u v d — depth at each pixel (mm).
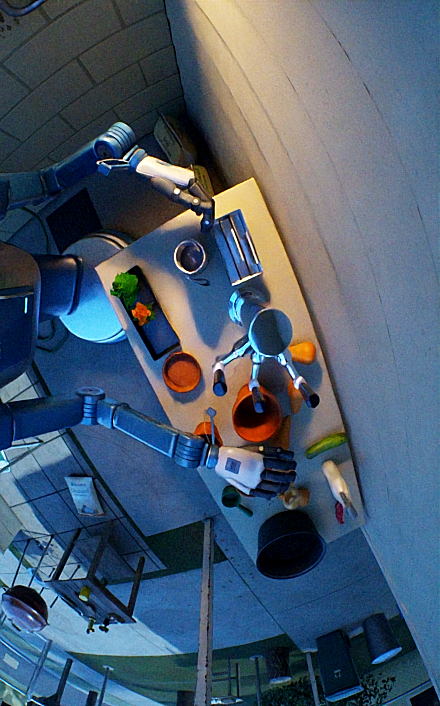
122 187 1455
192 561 2154
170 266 800
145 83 942
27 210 1213
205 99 827
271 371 874
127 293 735
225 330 844
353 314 544
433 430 362
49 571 2330
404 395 432
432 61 113
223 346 856
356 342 600
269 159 599
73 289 1253
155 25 631
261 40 317
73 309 1317
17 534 2199
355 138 276
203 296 821
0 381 544
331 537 1062
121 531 2079
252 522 1030
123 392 1760
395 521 674
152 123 1290
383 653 1989
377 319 452
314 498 1000
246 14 285
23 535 2194
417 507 486
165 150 1229
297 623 2496
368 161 278
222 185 1450
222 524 2025
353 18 147
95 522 2067
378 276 383
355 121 257
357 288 481
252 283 810
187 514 2003
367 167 286
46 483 1982
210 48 506
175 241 783
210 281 810
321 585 2278
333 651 2348
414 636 619
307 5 183
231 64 474
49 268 1002
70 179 679
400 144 207
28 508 2077
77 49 580
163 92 1062
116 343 1682
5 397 1797
